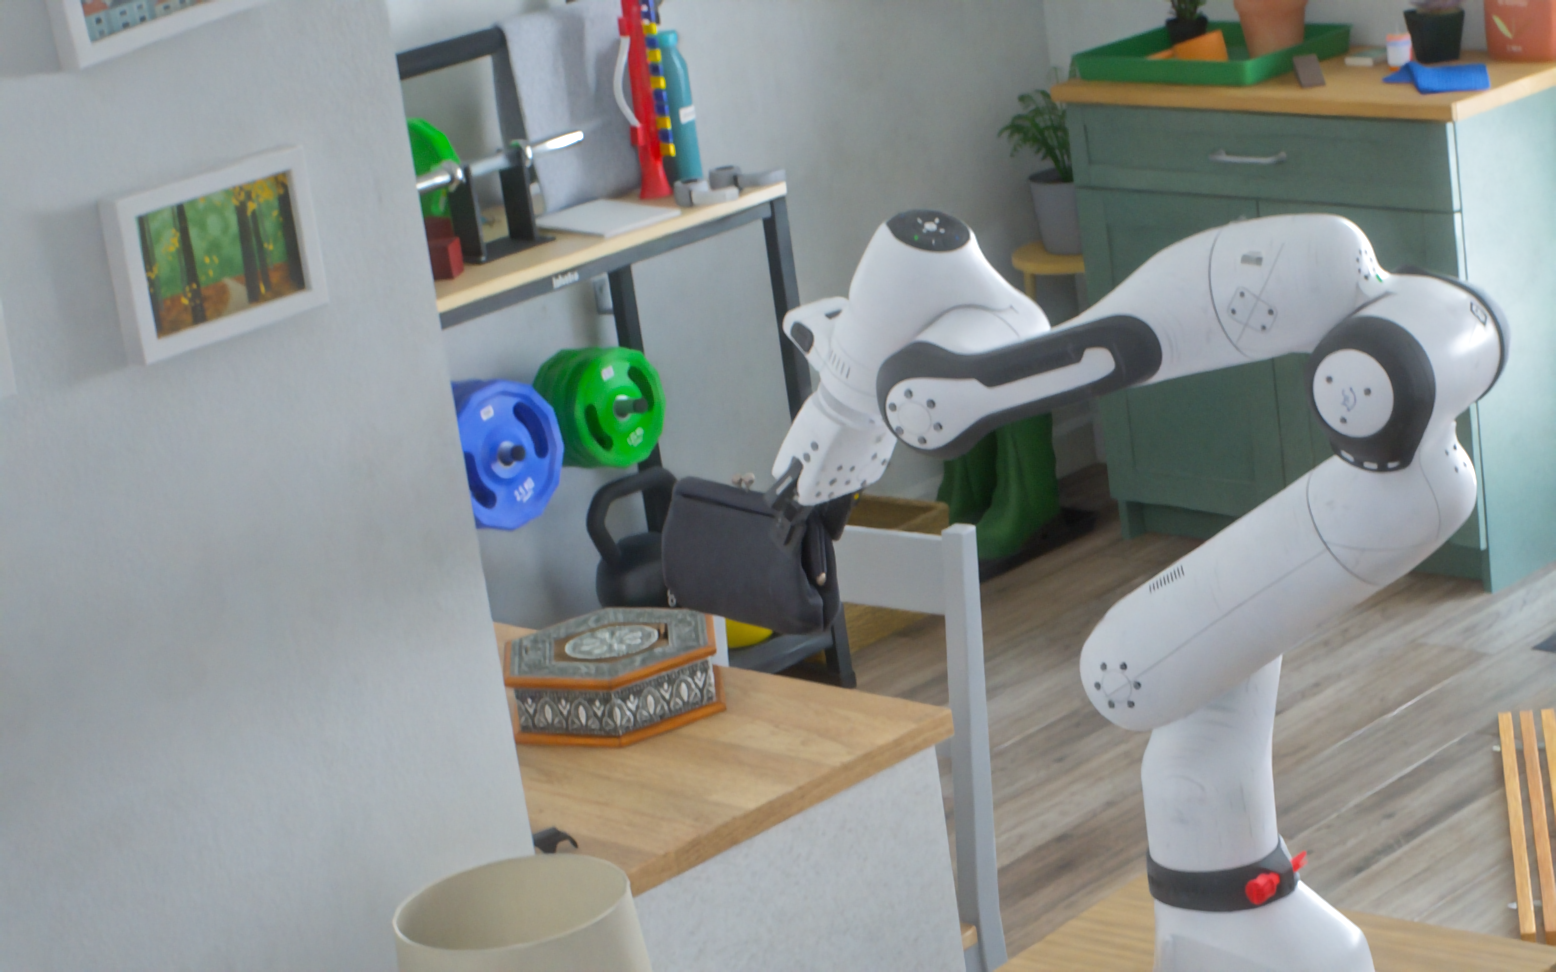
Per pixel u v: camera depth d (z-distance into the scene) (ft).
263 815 8.733
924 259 9.601
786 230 18.131
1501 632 18.834
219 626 8.529
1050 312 22.069
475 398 17.757
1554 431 19.615
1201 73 19.407
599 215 17.657
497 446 17.903
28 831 8.198
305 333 8.573
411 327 8.824
